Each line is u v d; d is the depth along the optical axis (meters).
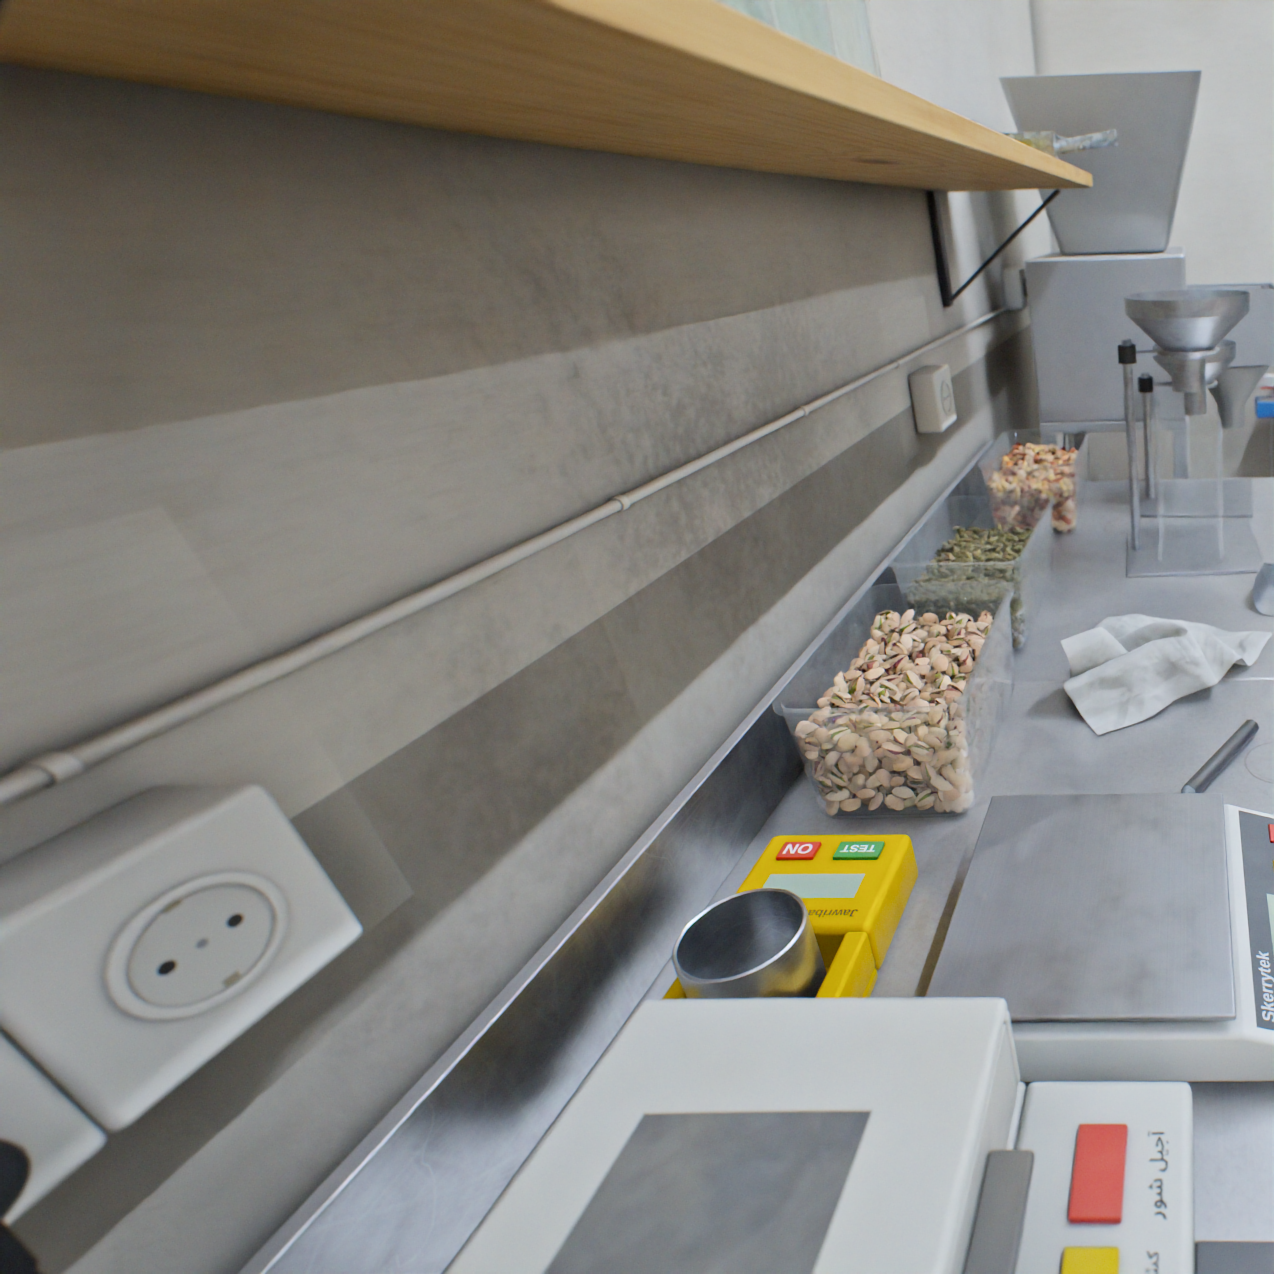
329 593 0.385
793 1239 0.286
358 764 0.396
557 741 0.513
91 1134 0.281
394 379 0.417
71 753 0.298
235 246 0.356
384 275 0.415
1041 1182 0.356
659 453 0.616
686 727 0.642
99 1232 0.314
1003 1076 0.363
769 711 0.732
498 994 0.470
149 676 0.324
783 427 0.804
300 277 0.379
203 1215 0.343
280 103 0.369
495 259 0.478
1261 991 0.497
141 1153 0.324
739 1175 0.305
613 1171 0.309
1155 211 1.508
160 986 0.296
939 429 1.192
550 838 0.506
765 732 0.725
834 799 0.712
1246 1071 0.480
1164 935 0.517
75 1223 0.307
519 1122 0.463
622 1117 0.328
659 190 0.624
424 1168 0.410
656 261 0.618
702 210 0.678
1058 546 1.317
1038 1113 0.384
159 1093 0.296
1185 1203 0.348
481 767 0.460
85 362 0.311
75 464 0.307
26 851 0.294
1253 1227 0.423
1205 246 2.401
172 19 0.229
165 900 0.295
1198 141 2.280
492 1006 0.454
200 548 0.340
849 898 0.578
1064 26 2.168
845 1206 0.295
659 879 0.579
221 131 0.354
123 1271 0.320
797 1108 0.328
